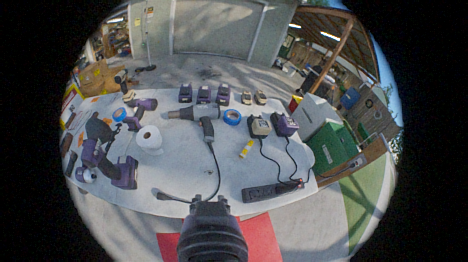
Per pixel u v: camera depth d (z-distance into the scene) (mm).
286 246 711
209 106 482
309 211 983
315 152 1344
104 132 159
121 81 360
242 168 423
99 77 897
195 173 373
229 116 574
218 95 559
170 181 333
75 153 184
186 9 1826
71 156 156
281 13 1976
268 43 2976
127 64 2284
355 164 335
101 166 148
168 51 2814
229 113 569
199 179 363
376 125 1702
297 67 5590
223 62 3012
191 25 2347
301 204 1036
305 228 844
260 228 310
